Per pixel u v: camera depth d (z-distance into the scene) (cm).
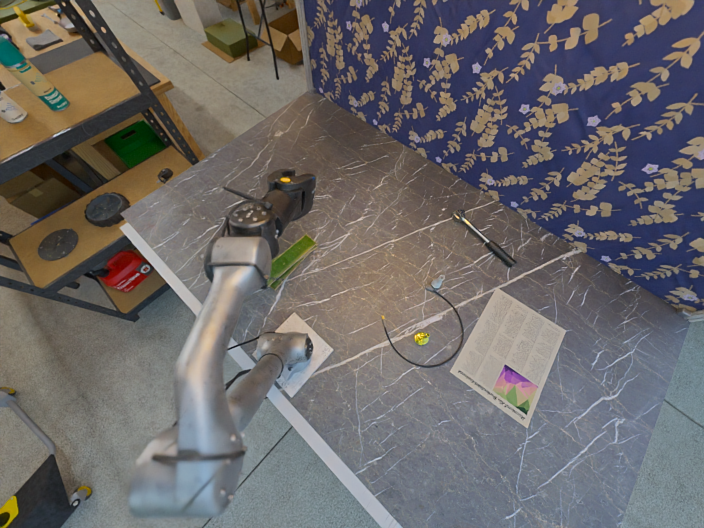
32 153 83.4
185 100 251.3
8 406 137.7
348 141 103.0
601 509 56.3
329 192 92.4
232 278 30.2
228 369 150.7
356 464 59.6
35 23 157.8
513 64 62.1
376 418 63.4
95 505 125.3
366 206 89.8
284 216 44.0
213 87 259.7
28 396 144.8
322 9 86.1
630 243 71.5
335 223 86.9
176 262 80.8
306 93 115.5
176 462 20.2
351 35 85.4
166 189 92.8
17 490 127.6
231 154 100.0
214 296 28.3
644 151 57.1
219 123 237.8
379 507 56.7
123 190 134.0
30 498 116.1
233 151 100.6
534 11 53.8
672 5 42.8
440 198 91.3
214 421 22.3
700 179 54.2
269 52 285.4
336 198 91.3
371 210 89.1
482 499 57.0
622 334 71.8
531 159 74.0
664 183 58.4
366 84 94.7
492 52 63.2
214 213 88.5
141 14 319.3
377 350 70.0
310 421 63.1
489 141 78.6
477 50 65.0
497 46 61.8
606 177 64.9
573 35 52.4
